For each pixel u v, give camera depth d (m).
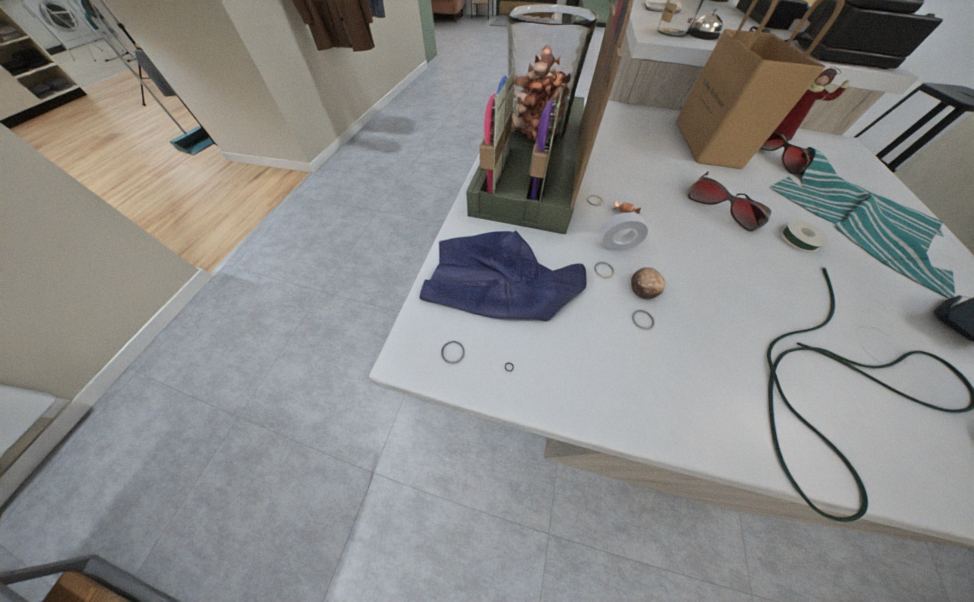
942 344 0.363
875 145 1.724
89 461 0.908
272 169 1.955
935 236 0.490
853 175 0.607
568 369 0.363
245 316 1.254
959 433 0.297
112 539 0.785
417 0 2.595
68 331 0.929
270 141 1.785
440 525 0.819
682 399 0.336
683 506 0.827
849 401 0.325
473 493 0.866
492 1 4.404
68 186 0.864
